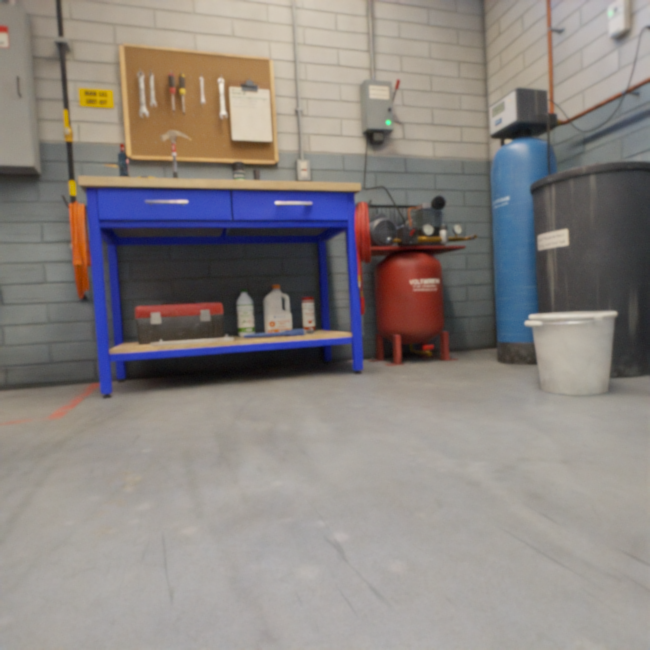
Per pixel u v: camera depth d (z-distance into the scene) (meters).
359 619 0.486
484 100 3.067
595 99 2.293
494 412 1.352
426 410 1.423
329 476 0.906
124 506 0.813
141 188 1.976
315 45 2.746
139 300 2.516
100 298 1.937
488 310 3.119
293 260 2.742
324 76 2.765
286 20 2.693
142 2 2.479
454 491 0.802
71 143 2.334
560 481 0.821
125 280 2.494
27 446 1.251
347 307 2.845
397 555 0.606
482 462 0.939
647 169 1.759
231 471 0.965
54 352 2.407
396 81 2.733
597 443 1.020
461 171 3.037
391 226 2.588
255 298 2.686
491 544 0.621
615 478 0.821
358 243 2.192
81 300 2.435
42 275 2.382
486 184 3.088
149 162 2.510
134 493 0.871
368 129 2.775
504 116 2.317
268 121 2.623
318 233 2.603
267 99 2.618
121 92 2.462
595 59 2.279
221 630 0.480
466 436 1.126
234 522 0.728
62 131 2.390
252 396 1.821
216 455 1.080
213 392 1.965
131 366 2.512
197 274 2.594
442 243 2.582
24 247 2.357
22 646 0.472
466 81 3.027
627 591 0.508
